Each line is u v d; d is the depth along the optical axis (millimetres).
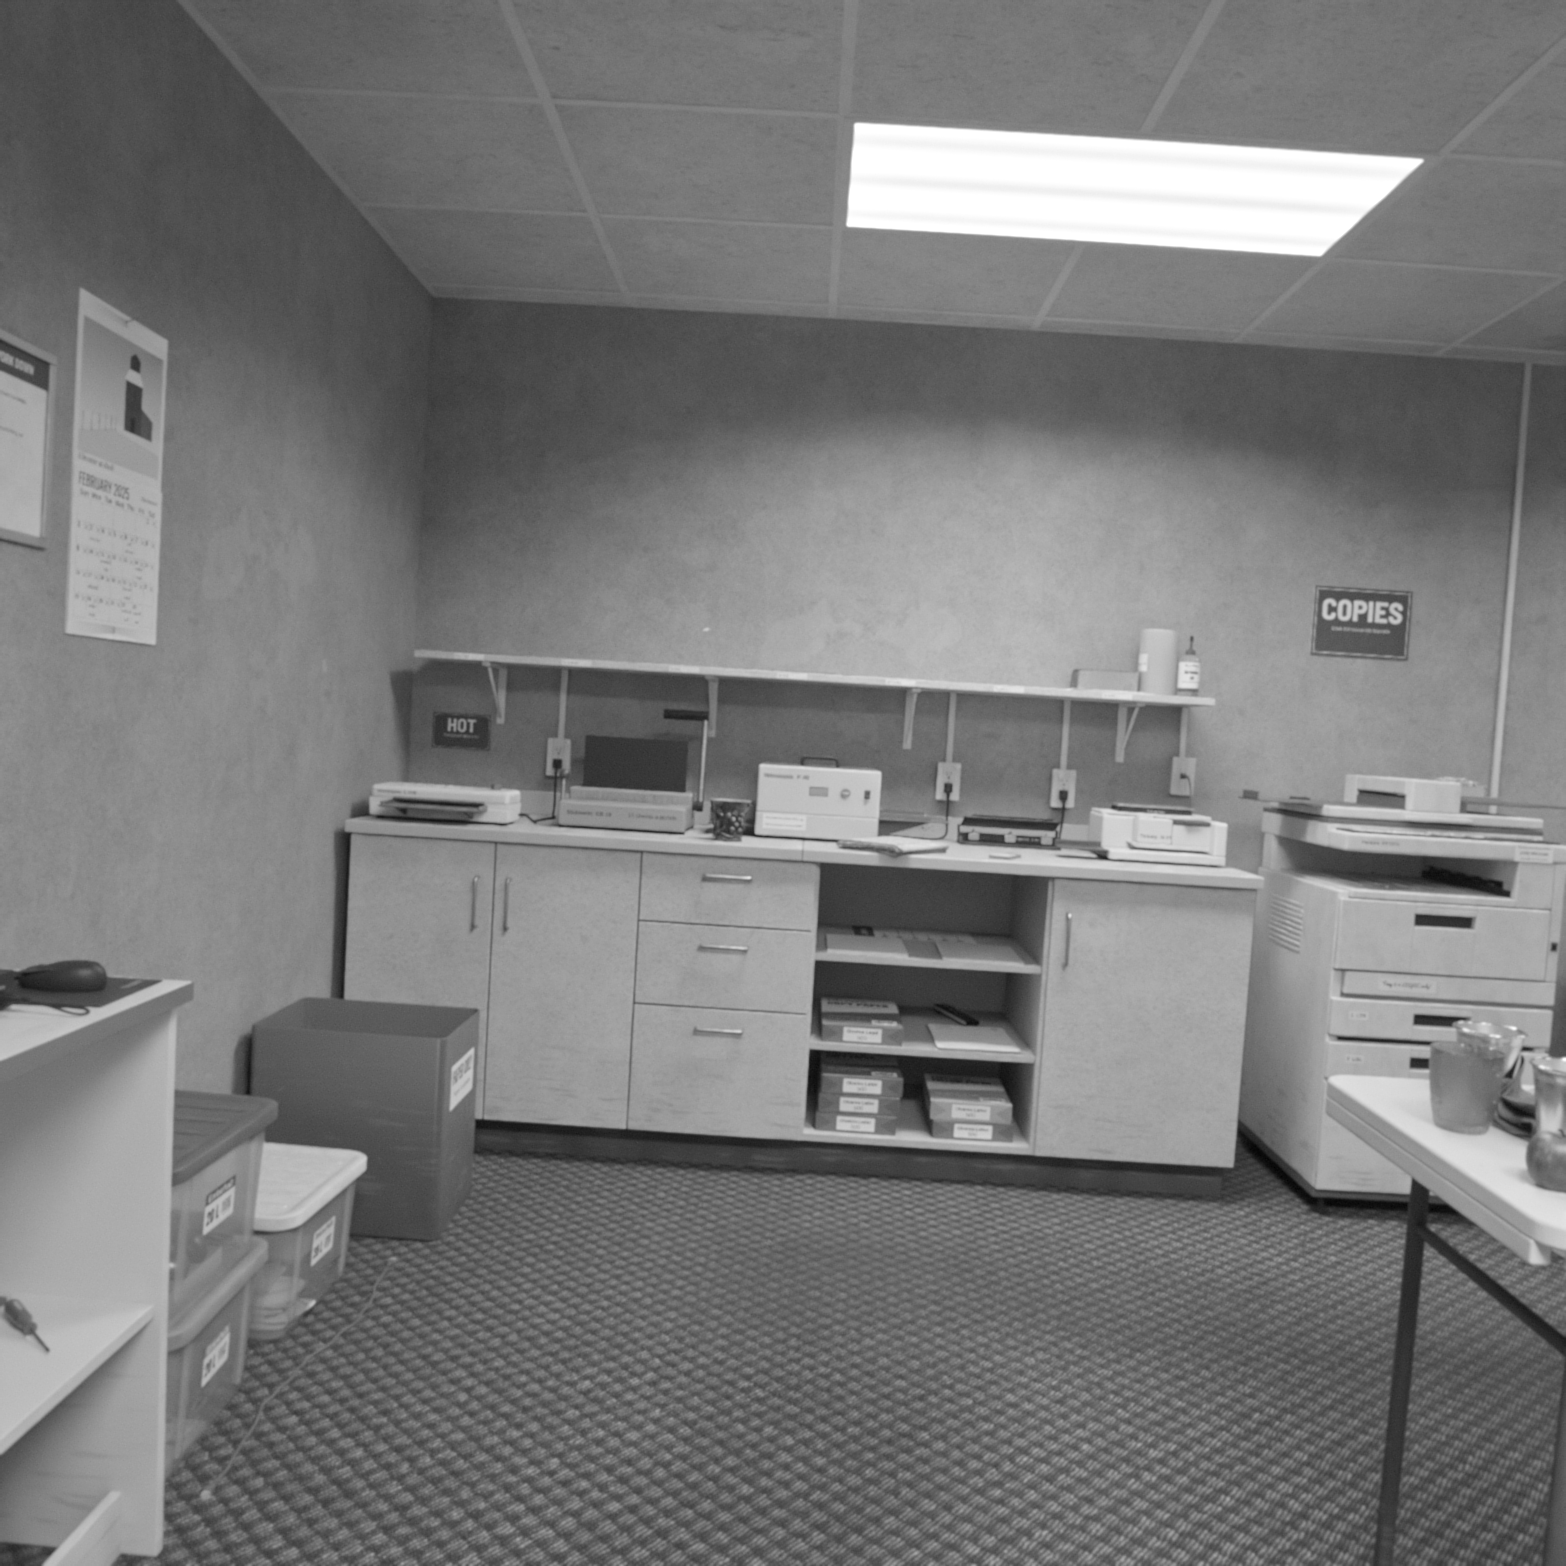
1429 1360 2653
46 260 2038
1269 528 4045
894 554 4067
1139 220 3130
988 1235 3210
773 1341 2581
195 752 2665
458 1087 3074
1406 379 4016
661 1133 3617
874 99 2622
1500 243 3118
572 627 4095
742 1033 3493
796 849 3469
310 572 3216
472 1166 3263
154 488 2424
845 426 4051
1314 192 2905
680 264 3648
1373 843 3408
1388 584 4046
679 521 4074
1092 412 4037
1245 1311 2847
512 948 3519
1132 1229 3305
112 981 1732
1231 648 4064
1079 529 4054
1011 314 3897
